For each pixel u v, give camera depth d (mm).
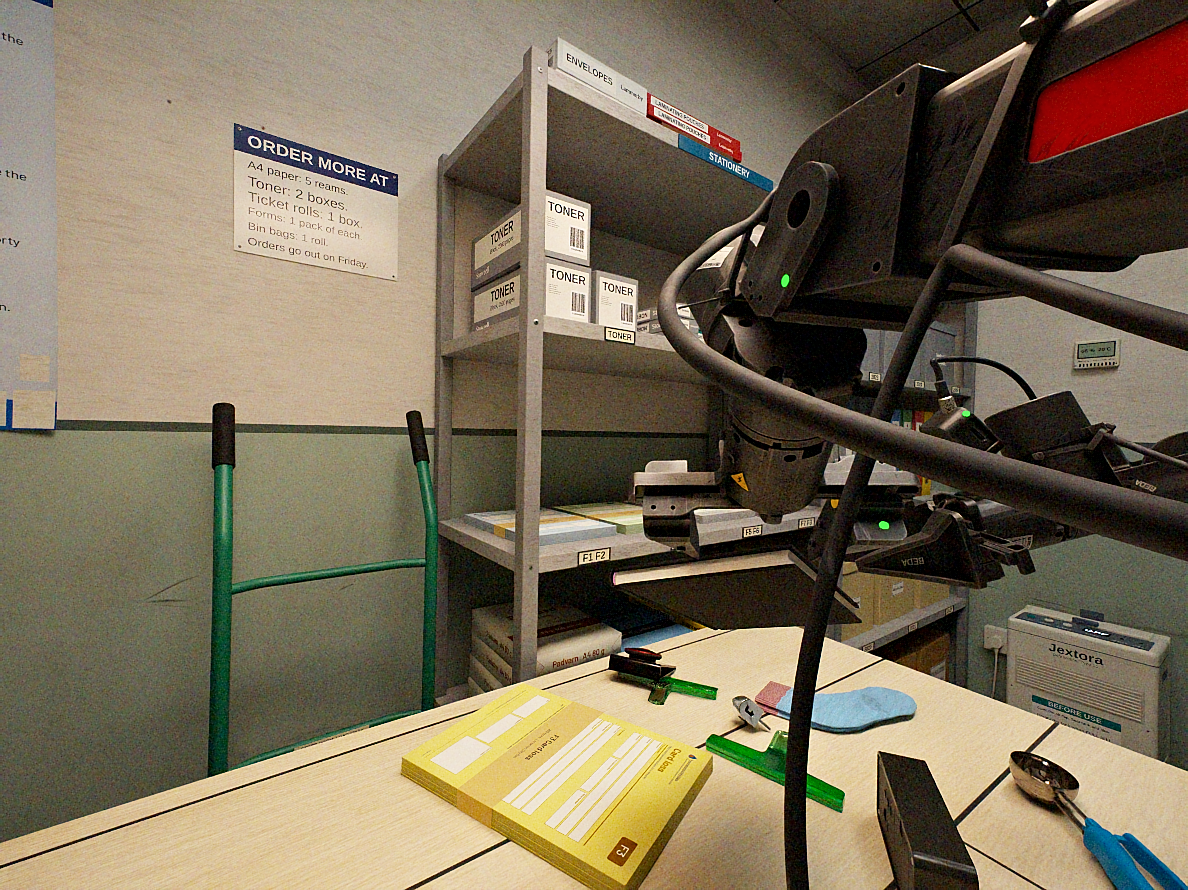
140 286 918
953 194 142
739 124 1872
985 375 2045
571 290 969
